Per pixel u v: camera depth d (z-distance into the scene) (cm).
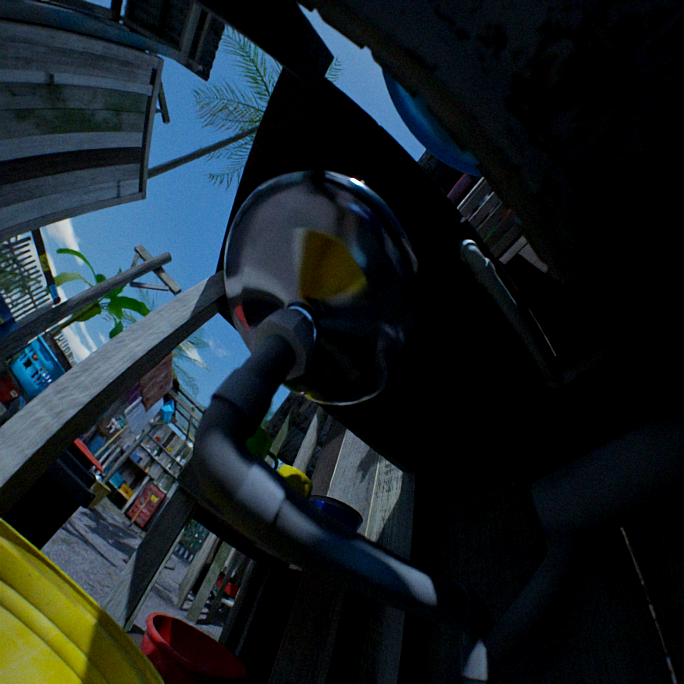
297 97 25.3
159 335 27.8
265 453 42.5
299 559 13.5
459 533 35.4
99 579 71.4
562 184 11.4
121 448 357.9
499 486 34.6
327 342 28.9
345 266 23.6
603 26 6.2
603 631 11.5
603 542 16.8
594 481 16.0
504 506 31.6
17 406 28.3
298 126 27.3
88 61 64.8
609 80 7.2
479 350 36.8
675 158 7.3
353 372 30.6
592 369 27.5
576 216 11.7
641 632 8.6
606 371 25.1
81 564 67.8
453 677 19.6
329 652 30.4
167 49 105.8
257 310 29.8
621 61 6.6
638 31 5.3
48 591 7.9
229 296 30.9
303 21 14.6
